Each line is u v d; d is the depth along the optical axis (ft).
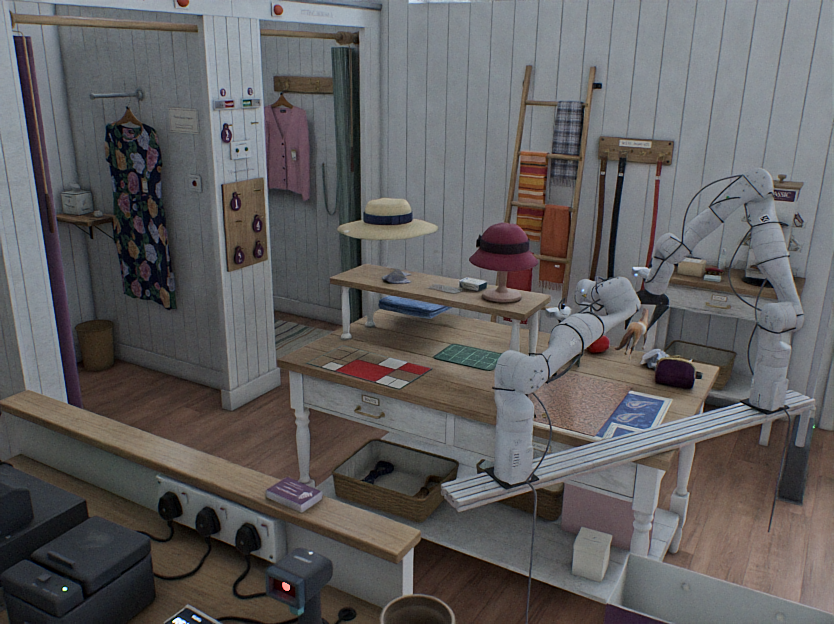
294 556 3.753
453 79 14.800
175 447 5.023
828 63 11.599
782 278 7.434
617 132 13.488
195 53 12.296
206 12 11.333
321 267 17.625
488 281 15.639
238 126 12.336
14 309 9.501
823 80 11.692
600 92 13.446
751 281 12.175
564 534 8.991
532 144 14.348
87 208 14.493
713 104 12.571
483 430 7.882
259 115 12.716
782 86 11.994
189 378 14.546
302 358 9.016
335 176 16.709
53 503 4.619
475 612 8.593
